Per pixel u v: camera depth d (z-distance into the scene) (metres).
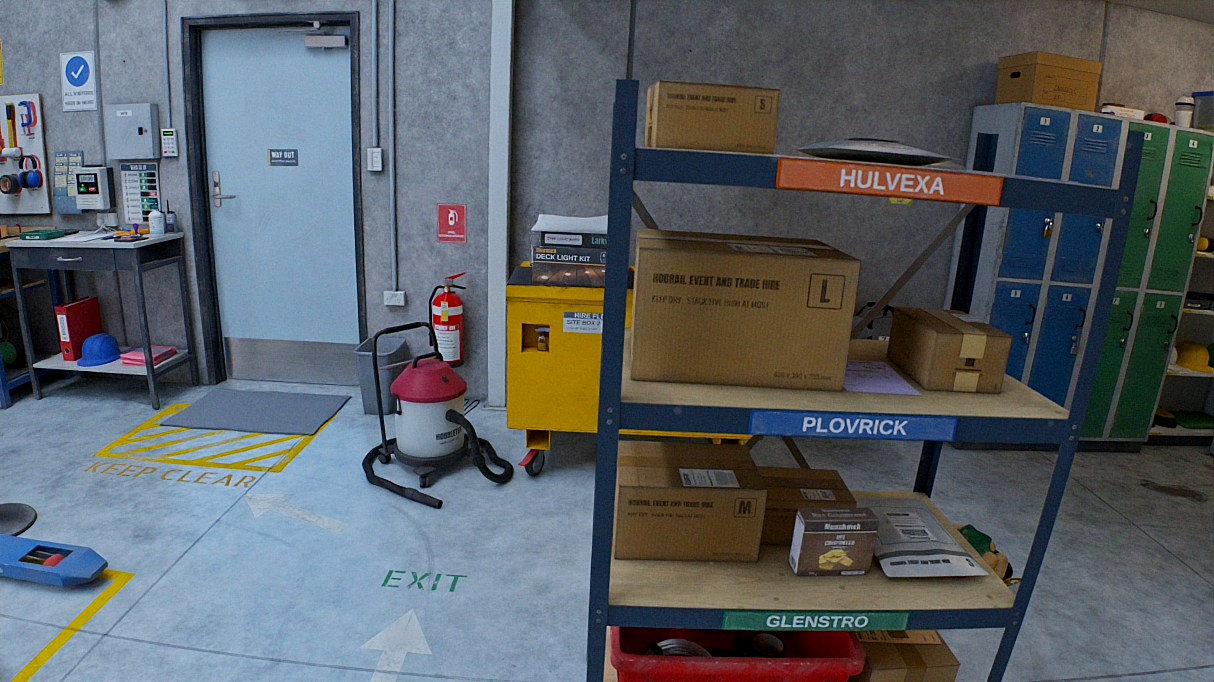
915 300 3.627
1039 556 1.215
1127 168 1.005
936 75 3.286
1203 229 3.469
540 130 3.393
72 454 2.817
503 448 3.214
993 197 1.023
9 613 1.776
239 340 3.826
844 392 1.224
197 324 3.698
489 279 3.493
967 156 3.392
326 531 2.422
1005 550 2.476
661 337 1.210
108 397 3.501
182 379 3.796
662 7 3.217
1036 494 2.936
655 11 3.223
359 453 3.068
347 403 3.652
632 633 1.753
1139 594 2.171
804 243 1.352
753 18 3.226
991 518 2.719
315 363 3.862
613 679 1.595
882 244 3.541
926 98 3.321
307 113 3.462
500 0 3.104
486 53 3.285
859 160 1.172
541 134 3.399
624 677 1.387
